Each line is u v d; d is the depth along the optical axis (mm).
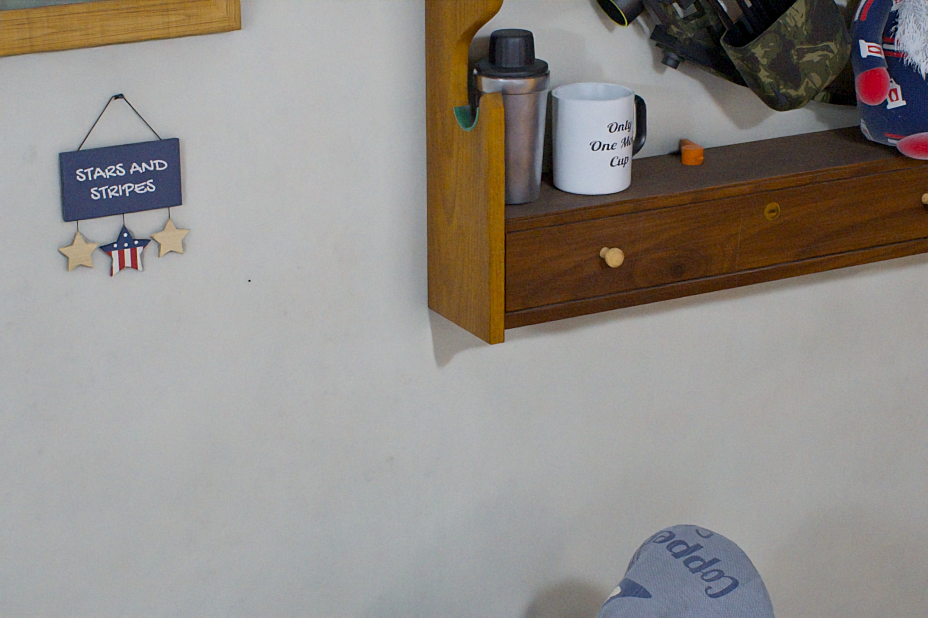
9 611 2249
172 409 2272
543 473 2508
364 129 2286
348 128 2278
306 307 2311
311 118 2255
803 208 2412
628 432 2548
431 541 2463
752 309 2582
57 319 2187
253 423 2320
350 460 2386
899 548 2793
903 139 2429
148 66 2159
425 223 2350
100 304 2204
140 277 2216
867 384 2695
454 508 2465
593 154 2297
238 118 2218
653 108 2443
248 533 2353
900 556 2797
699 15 2379
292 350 2317
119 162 2164
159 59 2163
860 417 2704
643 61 2421
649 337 2525
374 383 2374
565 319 2465
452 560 2483
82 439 2235
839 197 2431
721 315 2564
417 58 2292
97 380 2225
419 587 2472
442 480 2448
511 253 2255
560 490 2526
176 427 2280
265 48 2211
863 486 2737
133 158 2170
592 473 2540
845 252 2459
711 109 2479
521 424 2476
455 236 2299
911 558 2807
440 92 2279
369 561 2433
